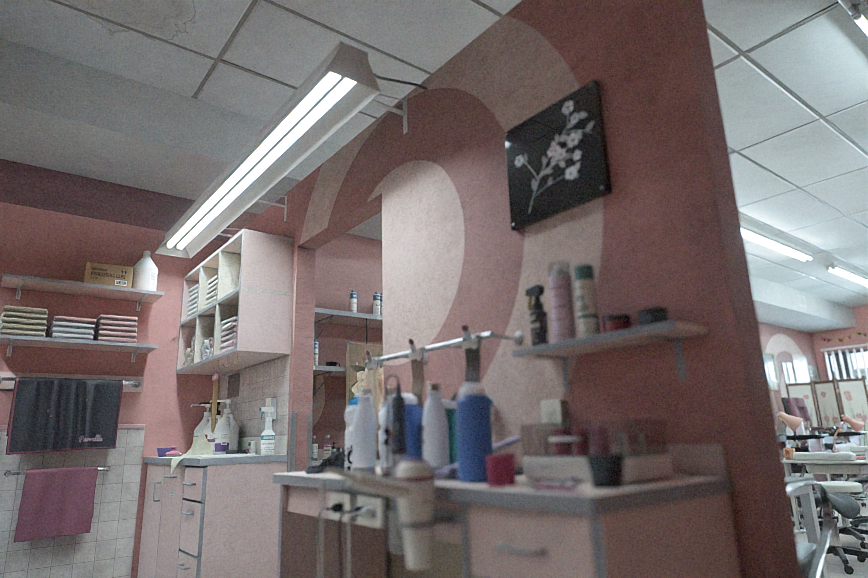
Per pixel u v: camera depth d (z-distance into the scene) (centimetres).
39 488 326.0
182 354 396.1
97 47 314.8
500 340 191.2
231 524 282.6
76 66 325.9
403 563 212.4
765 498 122.2
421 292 230.3
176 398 390.1
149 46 315.5
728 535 122.7
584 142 170.8
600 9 176.0
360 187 282.5
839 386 924.9
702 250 140.1
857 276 823.2
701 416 135.0
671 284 145.4
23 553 323.1
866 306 1056.8
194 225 366.4
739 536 125.0
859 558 417.5
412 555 122.8
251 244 320.7
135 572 354.3
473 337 178.4
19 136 333.1
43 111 310.7
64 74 321.2
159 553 320.4
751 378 130.3
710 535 118.5
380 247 523.6
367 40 316.2
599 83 172.2
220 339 337.3
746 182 513.4
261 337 312.6
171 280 404.8
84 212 380.1
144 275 375.4
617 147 164.1
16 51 308.9
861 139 443.0
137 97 343.3
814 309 952.2
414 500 123.7
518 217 188.6
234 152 374.1
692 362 138.4
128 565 352.3
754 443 125.1
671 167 149.8
